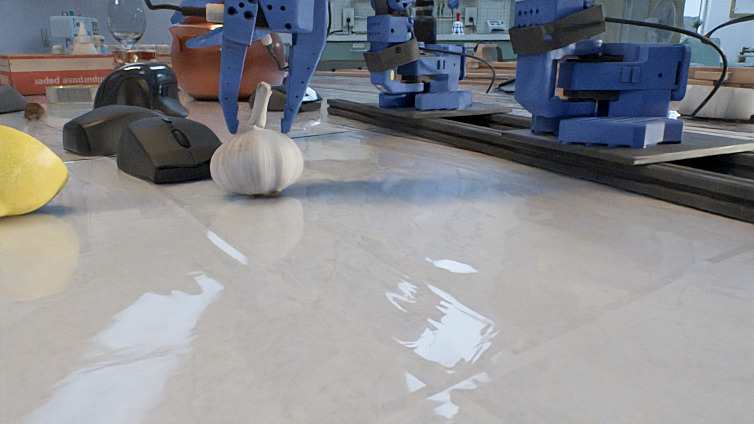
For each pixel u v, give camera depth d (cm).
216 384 17.5
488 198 38.4
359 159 51.8
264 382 17.6
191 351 19.4
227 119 38.5
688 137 45.4
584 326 20.9
